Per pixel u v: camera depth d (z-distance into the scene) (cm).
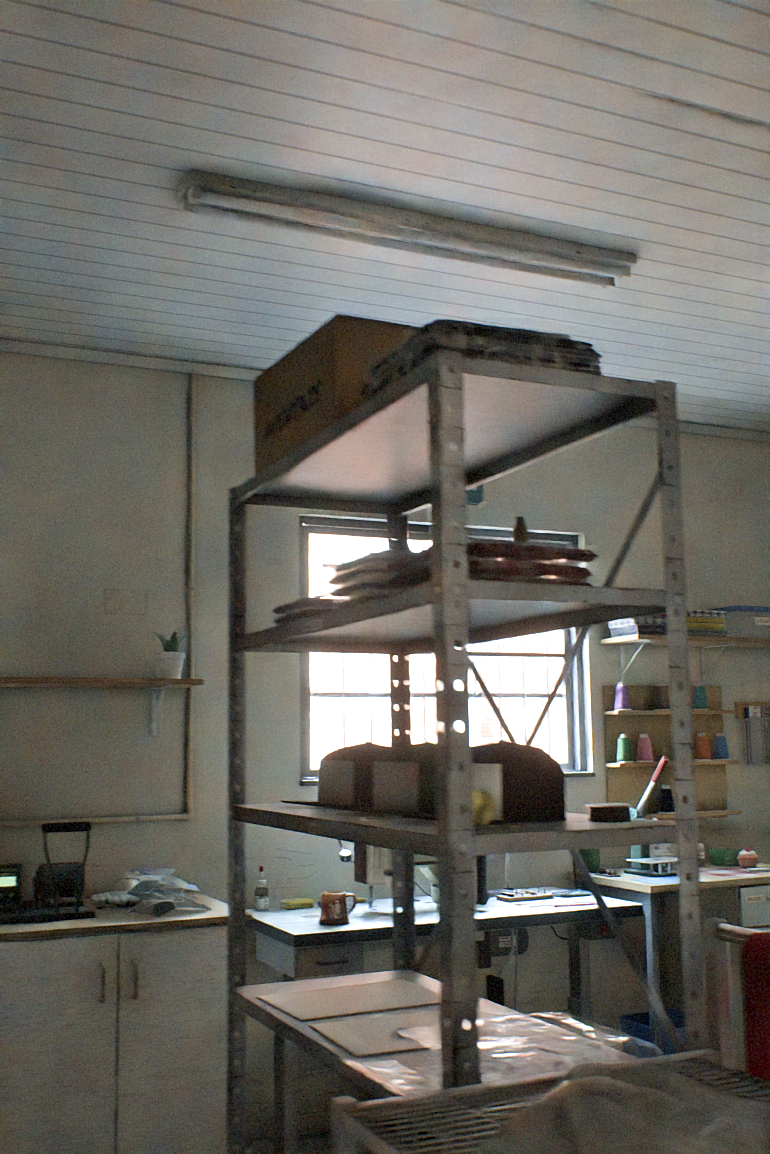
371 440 196.9
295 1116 350.3
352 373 199.5
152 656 389.4
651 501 172.7
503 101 242.8
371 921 354.7
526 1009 430.2
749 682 492.9
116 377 396.3
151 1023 316.3
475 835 146.5
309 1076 393.3
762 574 503.3
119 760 380.6
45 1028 305.0
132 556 390.8
